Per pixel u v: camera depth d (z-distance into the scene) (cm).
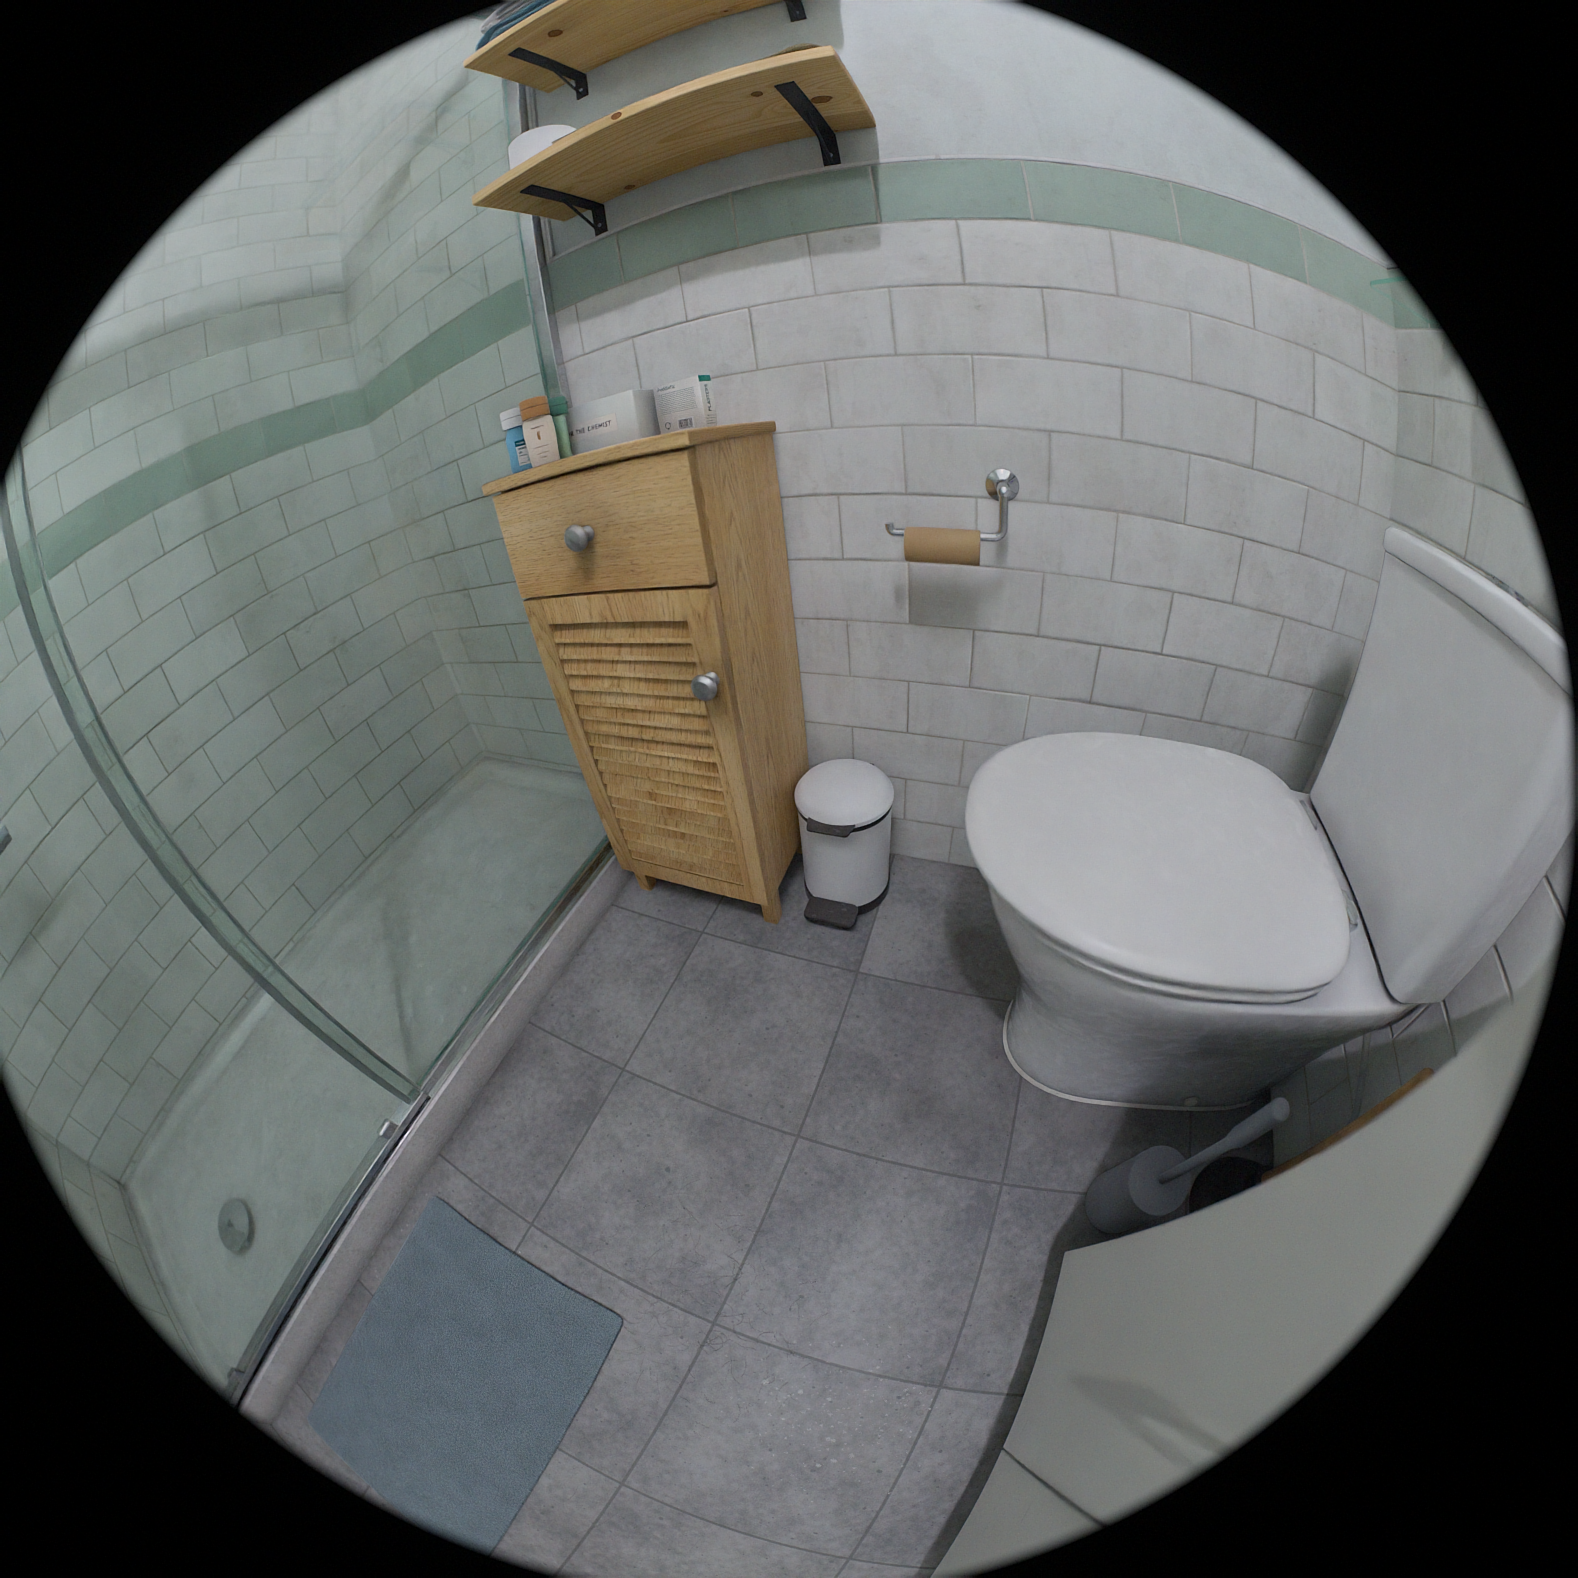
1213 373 36.7
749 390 63.7
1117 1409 13.0
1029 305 42.8
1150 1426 8.9
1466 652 16.0
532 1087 75.1
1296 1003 29.0
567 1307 45.2
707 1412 33.6
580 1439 28.5
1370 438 27.1
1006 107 23.0
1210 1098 50.6
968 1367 34.7
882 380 56.8
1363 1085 26.4
